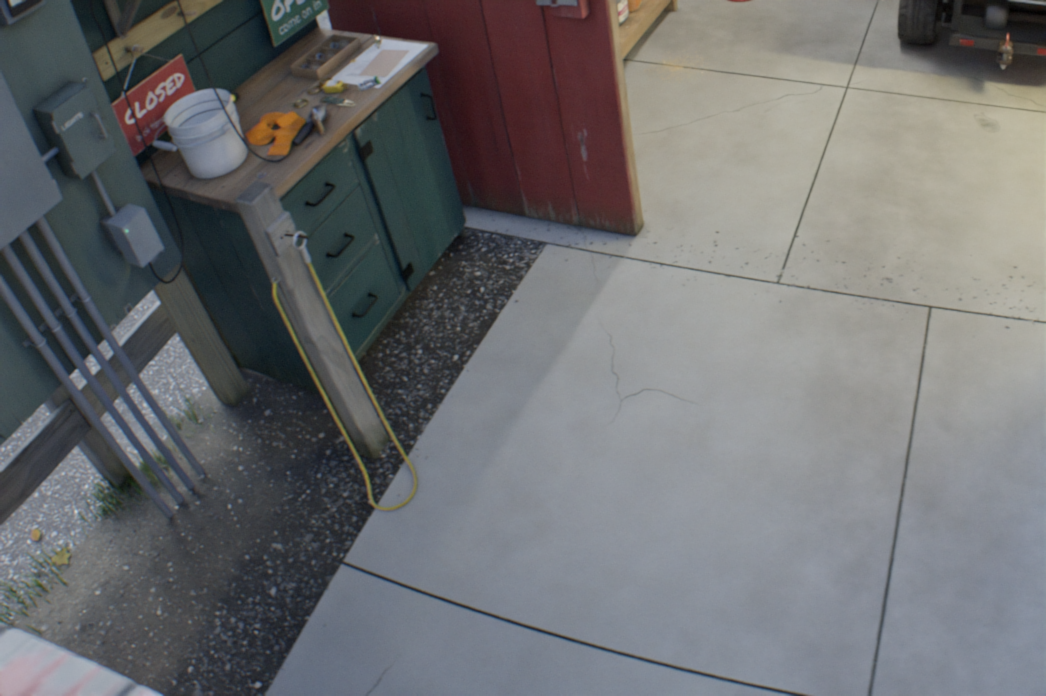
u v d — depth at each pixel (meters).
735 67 4.587
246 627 1.886
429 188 2.979
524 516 2.329
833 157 3.940
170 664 1.745
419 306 3.008
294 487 2.298
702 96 4.329
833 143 4.034
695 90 4.374
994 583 2.246
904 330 3.063
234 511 2.184
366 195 2.644
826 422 2.704
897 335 3.041
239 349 2.574
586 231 3.422
